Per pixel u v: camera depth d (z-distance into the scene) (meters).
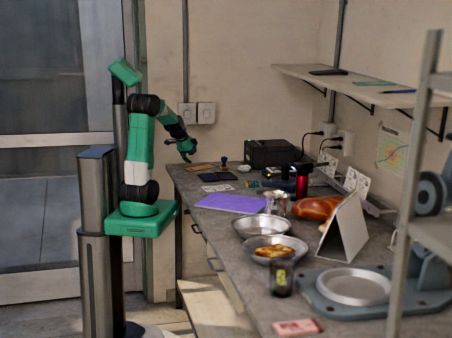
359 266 1.743
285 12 2.737
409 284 1.643
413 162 1.181
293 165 2.292
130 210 2.295
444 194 1.482
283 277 1.569
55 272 3.109
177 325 2.938
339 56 2.607
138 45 2.689
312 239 1.976
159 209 2.399
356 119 2.492
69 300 3.163
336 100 2.665
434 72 1.138
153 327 2.691
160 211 2.378
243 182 2.566
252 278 1.701
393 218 2.076
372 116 2.360
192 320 2.662
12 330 2.904
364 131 2.432
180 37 2.677
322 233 2.026
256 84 2.830
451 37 1.859
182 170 2.733
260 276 1.714
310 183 2.517
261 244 1.893
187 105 2.749
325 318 1.502
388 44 2.211
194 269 3.125
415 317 1.518
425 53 1.118
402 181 2.183
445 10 1.882
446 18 1.878
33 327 2.927
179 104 2.740
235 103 2.842
